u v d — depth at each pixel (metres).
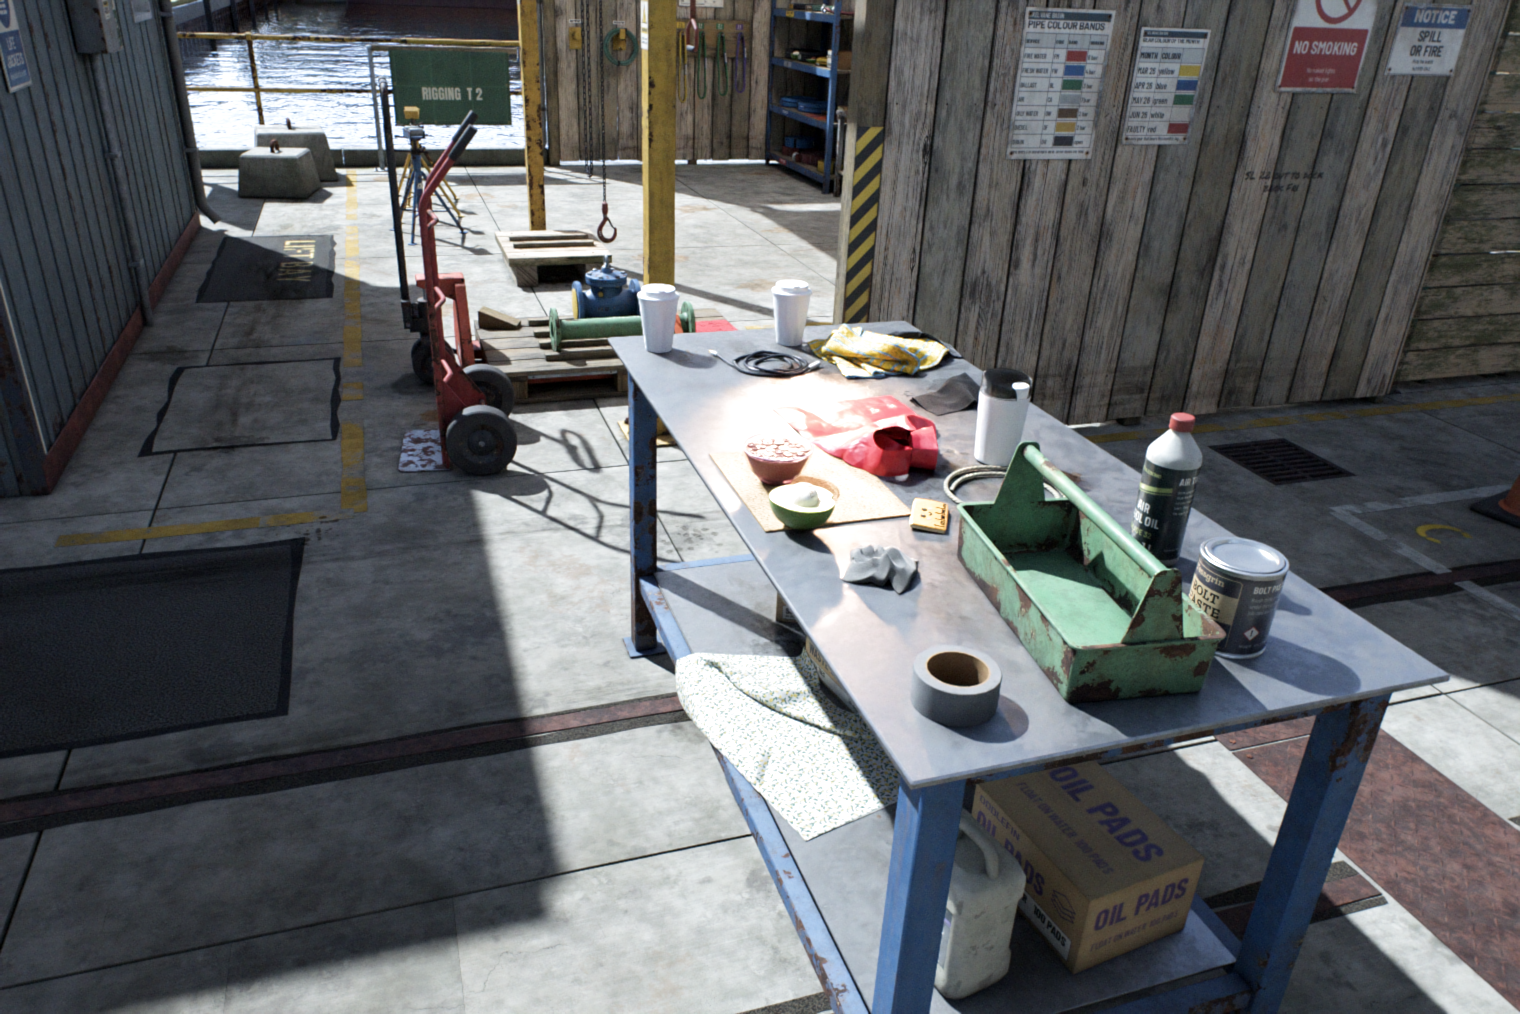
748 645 2.568
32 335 3.712
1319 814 1.574
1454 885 2.297
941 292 4.085
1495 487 4.237
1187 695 1.388
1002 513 1.683
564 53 9.862
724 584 2.822
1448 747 2.732
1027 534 1.707
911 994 1.445
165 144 6.504
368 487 3.825
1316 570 3.558
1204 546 1.484
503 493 3.825
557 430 4.370
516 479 3.934
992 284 4.141
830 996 1.720
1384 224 4.625
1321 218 4.504
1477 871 2.337
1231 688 1.407
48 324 3.899
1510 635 3.237
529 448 4.194
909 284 4.028
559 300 6.086
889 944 1.434
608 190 9.216
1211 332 4.578
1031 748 1.278
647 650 2.963
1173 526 1.655
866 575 1.609
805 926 1.821
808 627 1.498
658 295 2.485
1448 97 4.445
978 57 3.736
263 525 3.533
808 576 1.625
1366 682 1.433
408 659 2.889
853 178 3.784
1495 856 2.381
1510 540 3.820
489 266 6.712
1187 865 1.756
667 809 2.411
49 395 3.822
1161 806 2.488
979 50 3.727
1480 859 2.371
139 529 3.474
